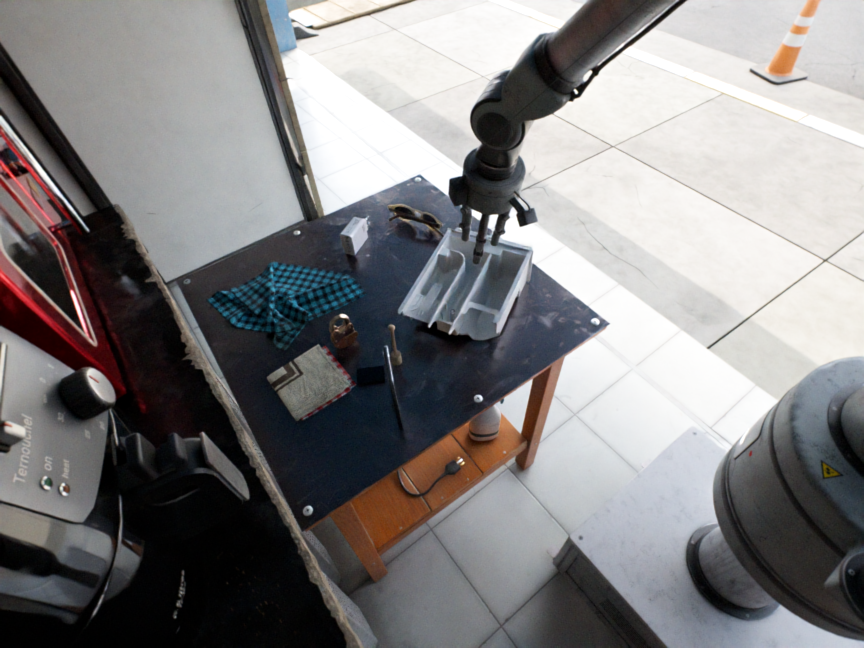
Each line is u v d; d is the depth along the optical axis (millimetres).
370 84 3405
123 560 346
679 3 457
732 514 764
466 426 1424
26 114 1545
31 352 352
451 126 2973
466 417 846
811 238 2172
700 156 2630
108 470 366
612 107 3023
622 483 1507
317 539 1326
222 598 471
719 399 1677
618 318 1932
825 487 586
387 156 2789
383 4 4347
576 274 2101
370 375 901
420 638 1272
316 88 3407
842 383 676
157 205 1933
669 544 1093
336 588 1029
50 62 1475
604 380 1751
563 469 1546
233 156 1997
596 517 1138
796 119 2813
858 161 2527
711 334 1858
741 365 1762
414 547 1418
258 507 526
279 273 1105
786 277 2028
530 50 554
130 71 1610
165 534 420
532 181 2560
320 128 3040
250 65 1823
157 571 388
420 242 1152
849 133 2691
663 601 1022
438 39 3866
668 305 1963
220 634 451
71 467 325
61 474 313
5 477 273
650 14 464
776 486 658
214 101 1824
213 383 636
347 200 2535
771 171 2510
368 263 1114
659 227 2273
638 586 1042
